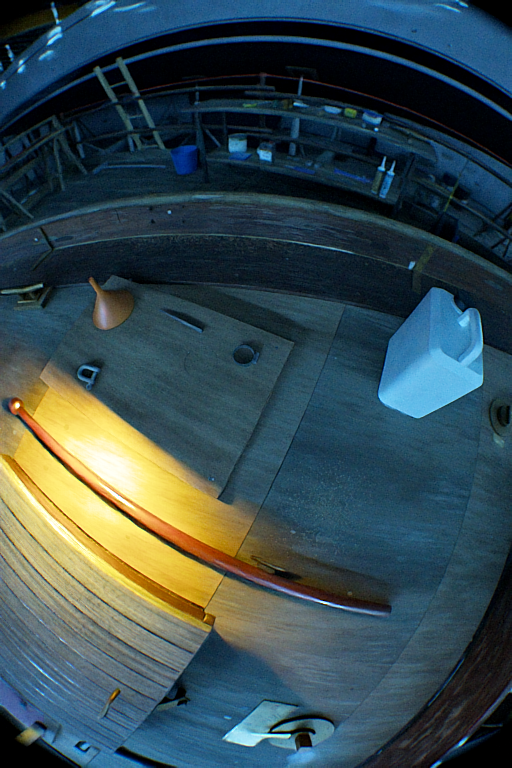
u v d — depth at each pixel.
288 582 0.372
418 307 0.451
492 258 1.531
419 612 0.334
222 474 0.457
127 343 0.562
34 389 0.536
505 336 0.627
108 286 0.632
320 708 0.233
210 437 0.483
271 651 0.323
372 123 1.079
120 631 0.258
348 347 0.592
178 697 0.234
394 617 0.338
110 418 0.496
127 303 0.586
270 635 0.341
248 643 0.332
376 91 2.146
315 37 1.315
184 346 0.555
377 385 0.554
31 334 0.604
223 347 0.553
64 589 0.279
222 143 5.438
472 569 0.358
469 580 0.346
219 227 0.716
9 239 0.651
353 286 0.661
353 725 0.184
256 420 0.495
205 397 0.512
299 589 0.363
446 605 0.329
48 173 2.011
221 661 0.310
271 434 0.509
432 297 0.396
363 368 0.570
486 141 1.998
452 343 0.343
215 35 1.461
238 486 0.469
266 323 0.614
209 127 1.693
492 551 0.367
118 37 1.225
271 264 0.684
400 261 0.704
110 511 0.438
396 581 0.376
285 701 0.253
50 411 0.515
